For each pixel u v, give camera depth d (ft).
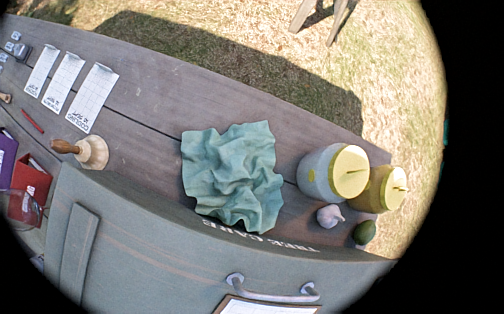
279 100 1.526
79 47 1.558
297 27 4.568
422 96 4.829
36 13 4.752
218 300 0.626
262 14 4.956
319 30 4.947
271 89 4.392
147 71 1.526
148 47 4.524
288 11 5.065
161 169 1.356
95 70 1.501
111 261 0.644
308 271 0.672
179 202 1.308
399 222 3.689
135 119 1.430
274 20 4.899
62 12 4.752
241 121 1.470
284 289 0.646
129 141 1.389
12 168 1.213
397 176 0.960
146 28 4.659
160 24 4.704
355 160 0.976
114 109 1.439
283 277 0.665
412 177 4.062
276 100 1.524
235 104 1.498
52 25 1.623
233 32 4.740
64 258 0.580
